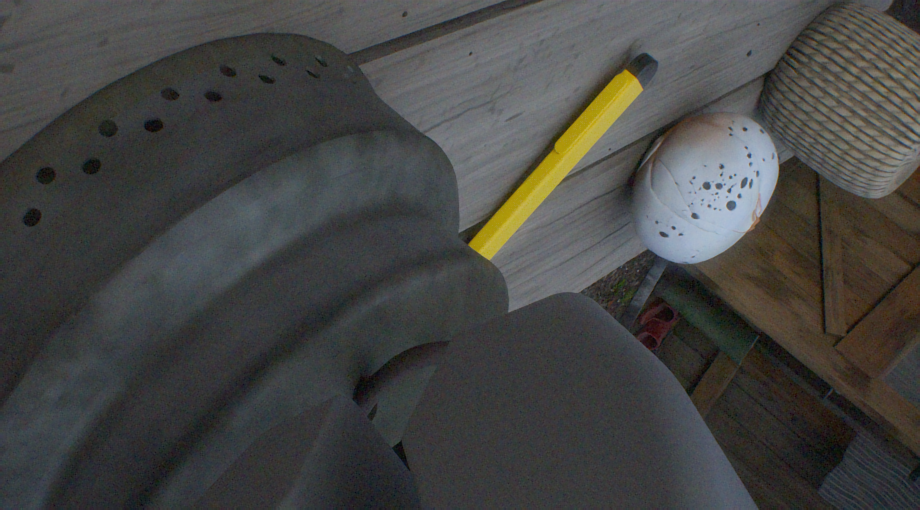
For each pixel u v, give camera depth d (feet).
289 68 0.875
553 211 1.579
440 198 0.961
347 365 0.785
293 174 0.800
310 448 0.456
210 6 0.822
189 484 0.750
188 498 0.755
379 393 0.786
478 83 1.187
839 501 14.247
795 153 1.944
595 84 1.406
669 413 0.338
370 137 0.857
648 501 0.304
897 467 13.596
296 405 0.768
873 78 1.811
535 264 1.663
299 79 0.871
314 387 0.772
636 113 1.570
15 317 0.749
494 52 1.169
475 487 0.353
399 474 0.518
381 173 0.867
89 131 0.783
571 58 1.310
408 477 0.526
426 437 0.403
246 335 0.766
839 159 1.859
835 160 1.865
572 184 1.580
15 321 0.748
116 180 0.770
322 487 0.446
